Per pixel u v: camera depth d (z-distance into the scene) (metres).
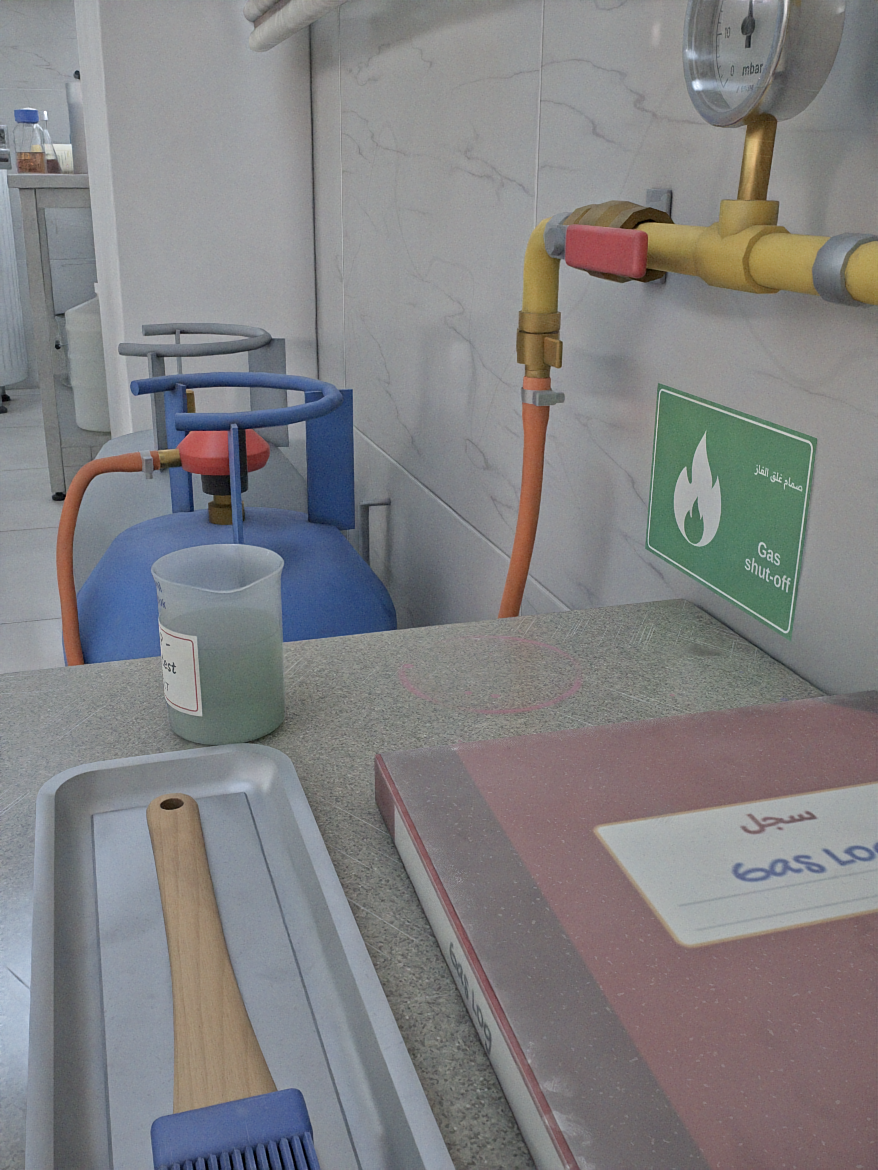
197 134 1.385
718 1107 0.250
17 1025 0.299
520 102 0.781
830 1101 0.251
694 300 0.587
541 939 0.306
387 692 0.499
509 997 0.283
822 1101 0.251
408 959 0.327
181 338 1.463
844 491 0.485
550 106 0.734
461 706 0.486
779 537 0.533
